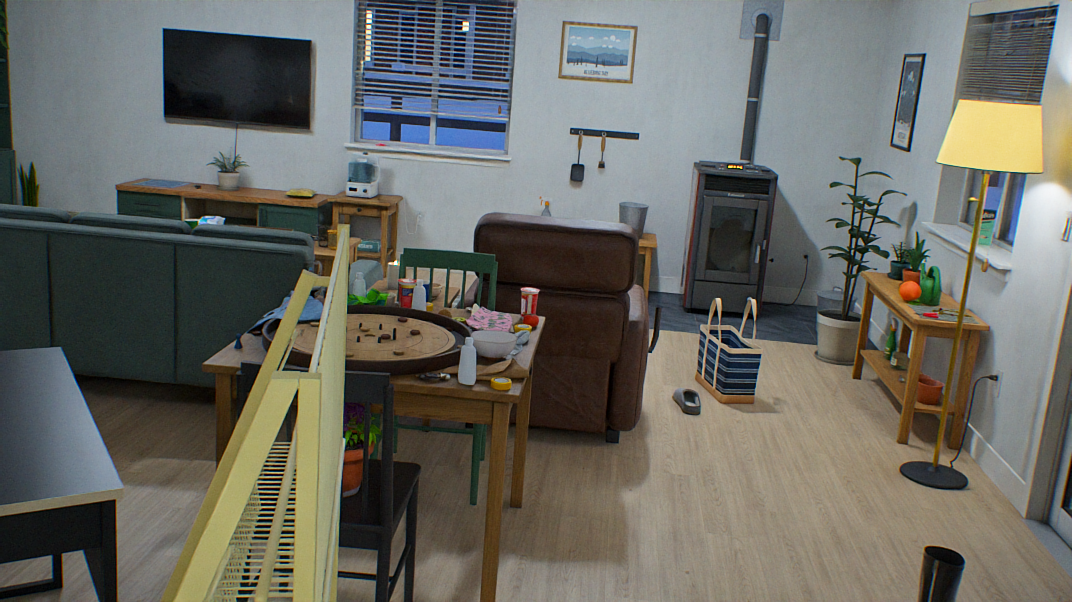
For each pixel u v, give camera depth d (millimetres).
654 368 5822
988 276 4852
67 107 7900
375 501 2819
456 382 2967
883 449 4825
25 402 2540
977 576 3650
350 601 3171
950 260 5414
